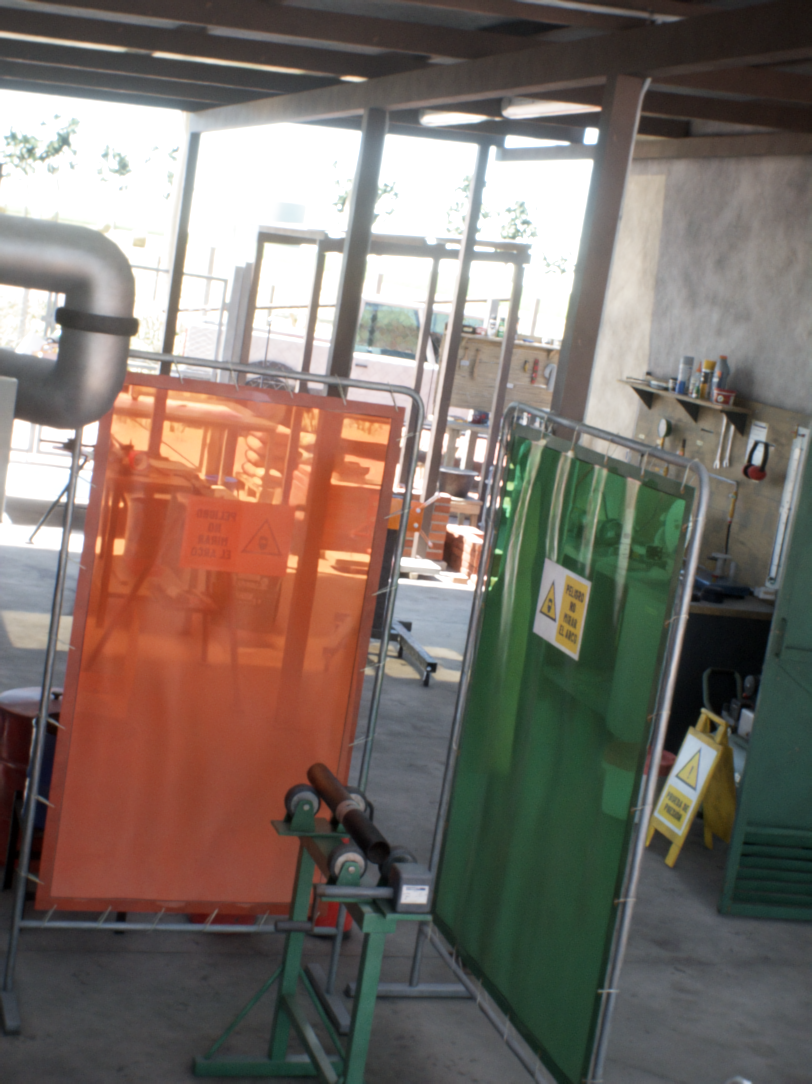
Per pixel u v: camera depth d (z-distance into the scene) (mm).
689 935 6062
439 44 6158
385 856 3966
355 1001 3937
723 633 7853
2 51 8253
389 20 6086
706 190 9132
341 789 4265
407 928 5710
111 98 11140
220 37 7181
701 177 9200
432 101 6688
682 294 9272
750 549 8275
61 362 3030
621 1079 4861
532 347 15882
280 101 8988
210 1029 4764
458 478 13227
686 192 9347
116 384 3048
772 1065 5114
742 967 5844
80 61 8370
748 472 8115
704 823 7084
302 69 7310
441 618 10905
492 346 15761
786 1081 5022
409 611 10965
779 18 4158
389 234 13127
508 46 6236
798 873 6342
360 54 7372
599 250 5101
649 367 9559
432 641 10186
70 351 3013
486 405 15858
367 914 3877
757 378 8435
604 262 5114
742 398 8554
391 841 6542
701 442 8839
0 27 6914
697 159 9264
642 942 5923
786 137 8306
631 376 9763
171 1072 4489
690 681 7850
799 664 6207
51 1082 4343
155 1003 4870
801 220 8195
